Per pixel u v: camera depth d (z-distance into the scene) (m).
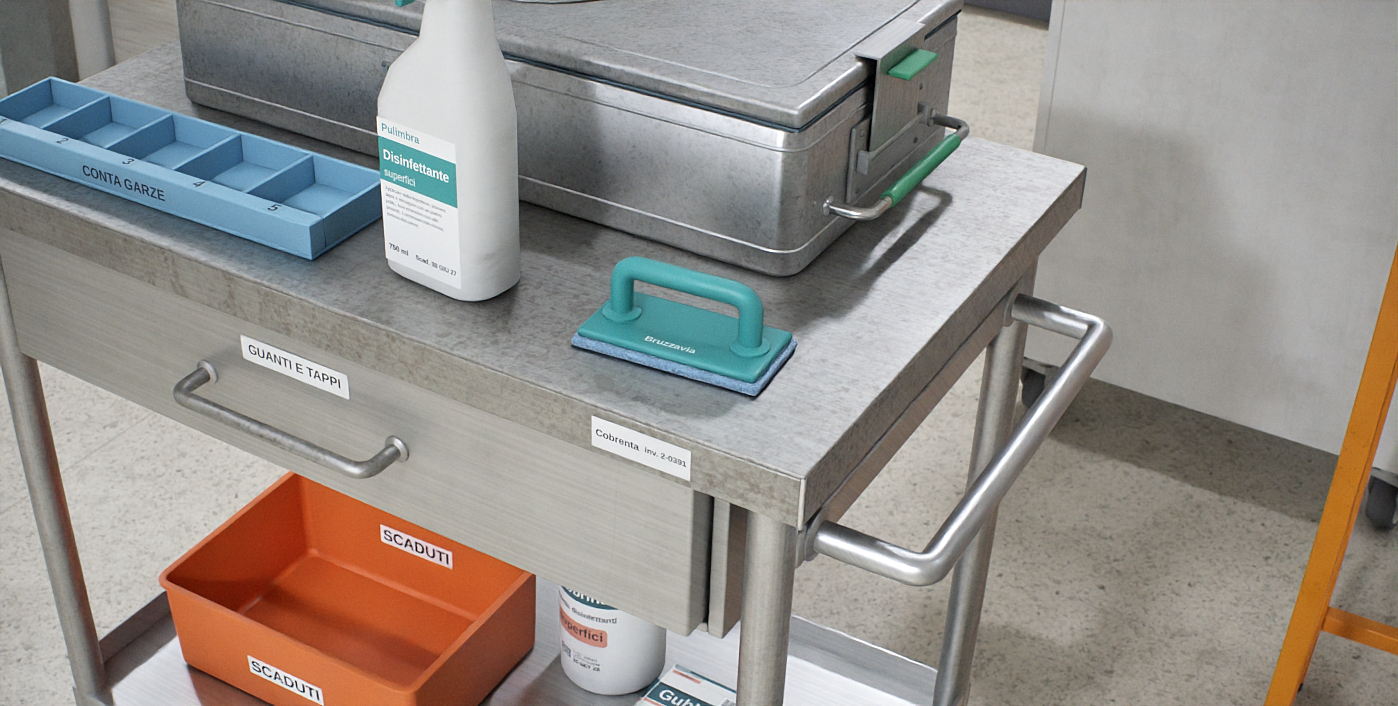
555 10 1.222
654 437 1.010
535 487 1.097
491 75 1.044
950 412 2.584
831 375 1.057
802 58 1.158
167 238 1.181
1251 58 2.089
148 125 1.278
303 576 1.762
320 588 1.747
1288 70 2.071
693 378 1.045
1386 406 1.824
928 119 1.261
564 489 1.083
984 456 1.454
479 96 1.040
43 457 1.448
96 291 1.253
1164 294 2.307
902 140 1.251
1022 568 2.266
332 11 1.253
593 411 1.026
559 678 1.651
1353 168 2.084
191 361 1.229
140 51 3.222
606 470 1.056
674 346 1.055
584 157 1.191
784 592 1.055
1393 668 2.104
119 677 1.620
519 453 1.090
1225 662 2.111
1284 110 2.098
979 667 2.095
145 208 1.219
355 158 1.299
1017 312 1.330
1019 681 2.075
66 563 1.512
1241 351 2.285
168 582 1.579
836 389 1.043
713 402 1.026
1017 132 3.486
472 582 1.696
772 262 1.150
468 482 1.129
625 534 1.074
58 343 1.313
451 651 1.517
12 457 2.393
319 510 1.763
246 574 1.706
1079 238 2.336
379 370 1.111
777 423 1.009
